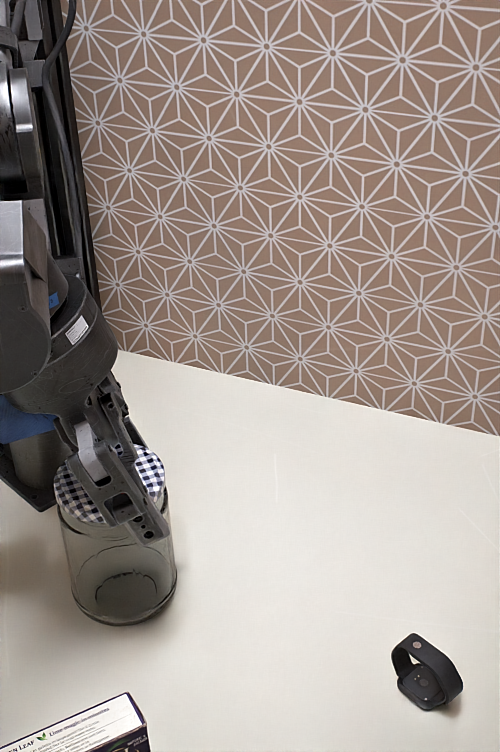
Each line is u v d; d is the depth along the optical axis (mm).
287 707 641
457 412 864
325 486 814
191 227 874
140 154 854
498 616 697
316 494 807
